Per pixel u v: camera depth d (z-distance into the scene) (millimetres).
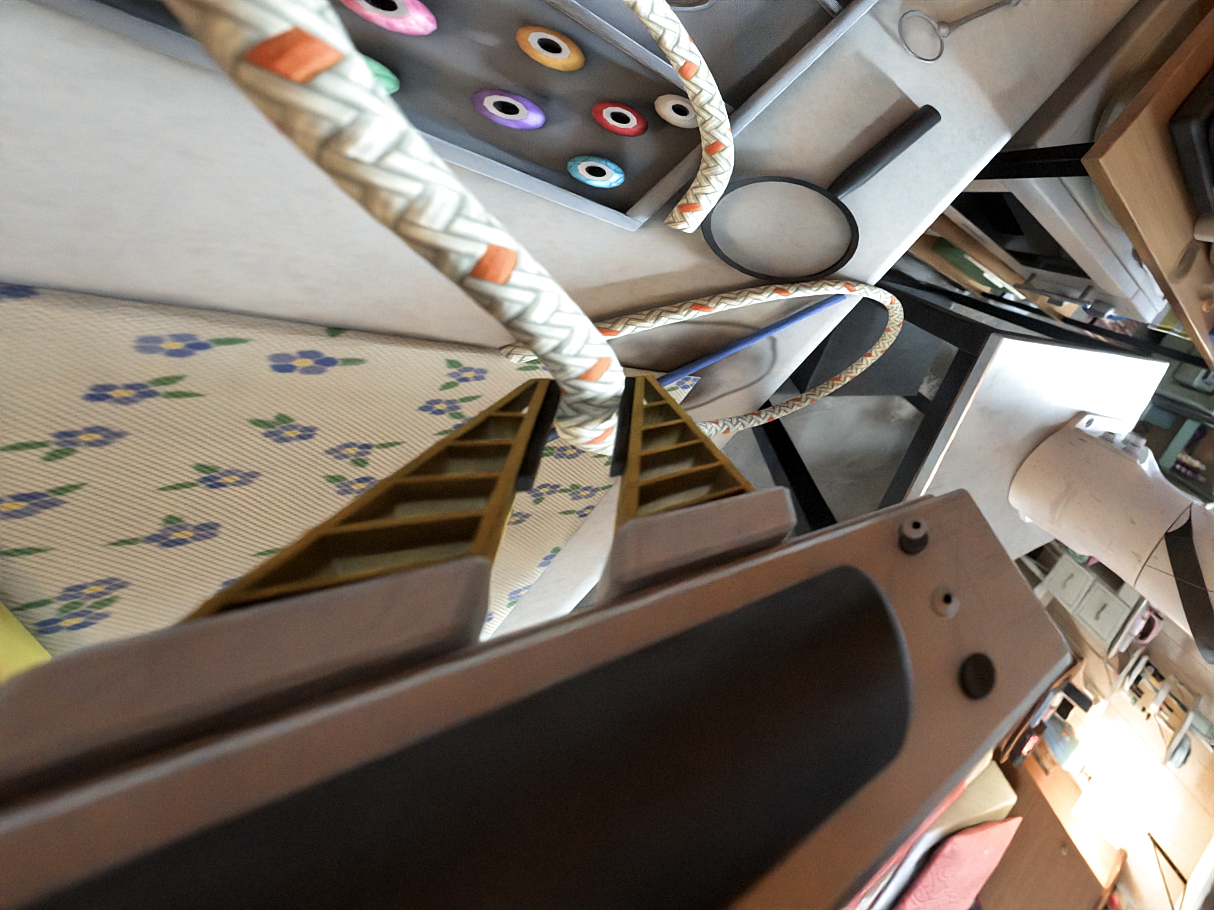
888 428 1242
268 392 111
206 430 107
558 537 171
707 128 134
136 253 93
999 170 298
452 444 65
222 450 110
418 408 130
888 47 180
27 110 80
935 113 194
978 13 195
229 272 101
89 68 82
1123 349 582
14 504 95
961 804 1554
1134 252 495
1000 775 1729
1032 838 1616
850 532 71
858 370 263
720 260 170
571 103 123
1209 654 258
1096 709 1892
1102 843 1589
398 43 101
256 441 113
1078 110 332
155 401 101
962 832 1463
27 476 94
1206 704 1720
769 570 60
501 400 76
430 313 125
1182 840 1544
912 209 221
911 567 70
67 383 93
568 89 122
